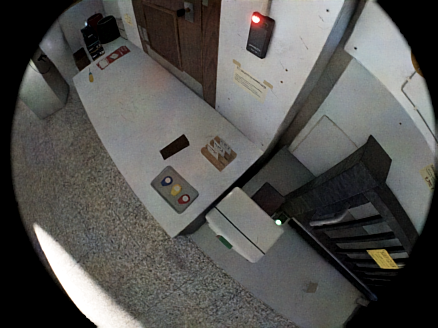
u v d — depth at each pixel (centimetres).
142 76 84.9
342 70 41.9
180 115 76.5
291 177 78.3
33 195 109.9
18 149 125.4
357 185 28.5
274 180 77.4
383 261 34.3
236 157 70.7
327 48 30.7
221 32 44.2
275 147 95.5
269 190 26.7
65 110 149.1
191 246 113.2
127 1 63.9
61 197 115.0
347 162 31.2
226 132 74.6
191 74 72.4
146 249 109.3
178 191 63.1
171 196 63.0
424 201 33.1
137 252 107.7
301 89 39.5
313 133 64.1
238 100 61.5
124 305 88.4
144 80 83.8
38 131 137.1
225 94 64.8
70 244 100.8
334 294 56.4
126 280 97.7
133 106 77.3
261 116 58.0
